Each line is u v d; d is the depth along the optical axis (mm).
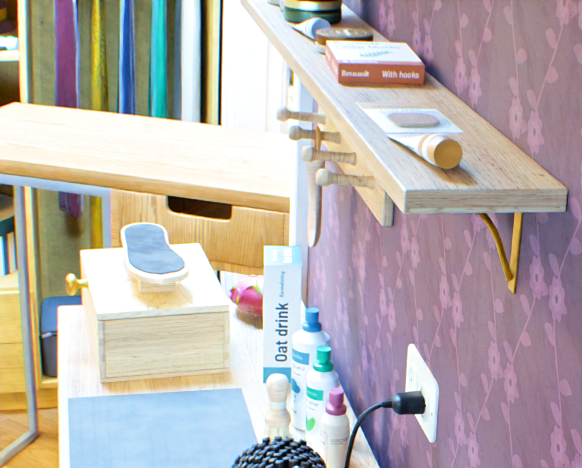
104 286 2061
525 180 1153
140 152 2910
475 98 1384
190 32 3536
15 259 3752
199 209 3062
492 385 1387
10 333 3689
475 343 1437
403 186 1106
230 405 1971
